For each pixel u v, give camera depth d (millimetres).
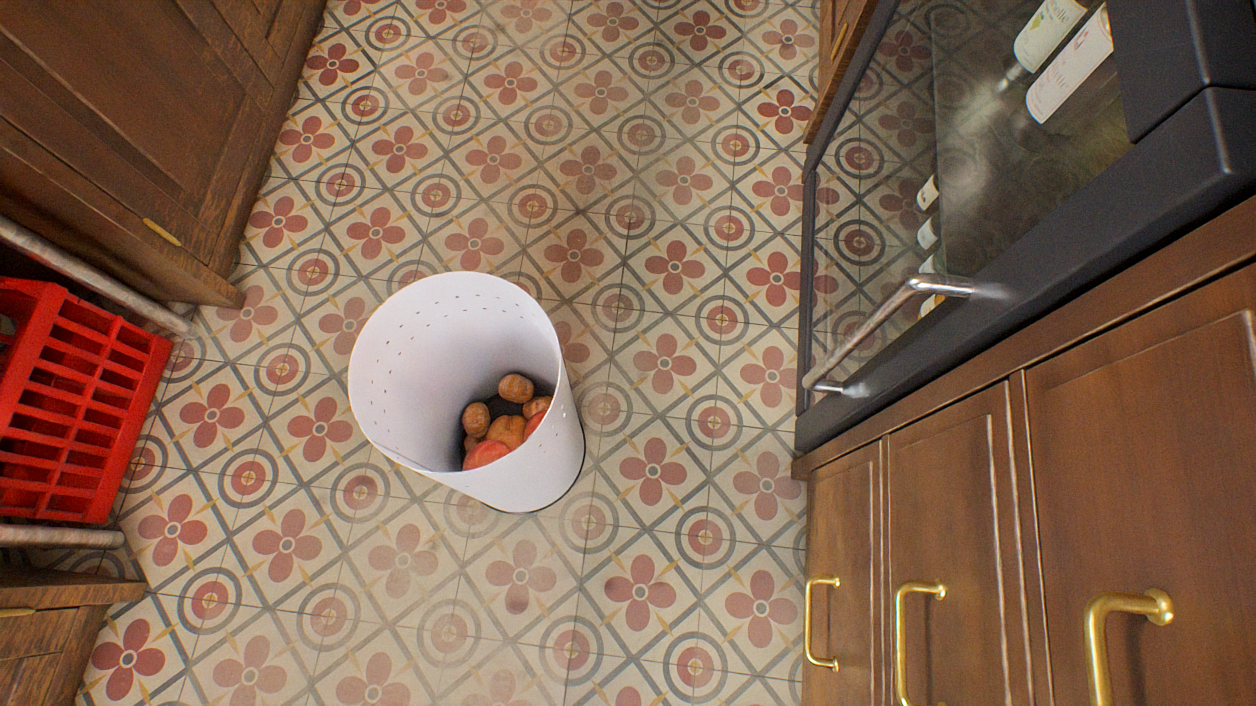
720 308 1200
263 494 1083
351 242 1243
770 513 1077
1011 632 444
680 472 1099
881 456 716
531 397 1036
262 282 1214
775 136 1330
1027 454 451
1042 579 422
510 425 1022
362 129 1331
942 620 532
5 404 867
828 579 794
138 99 909
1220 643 289
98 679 989
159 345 1130
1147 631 328
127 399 1125
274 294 1206
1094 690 309
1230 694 281
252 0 1128
